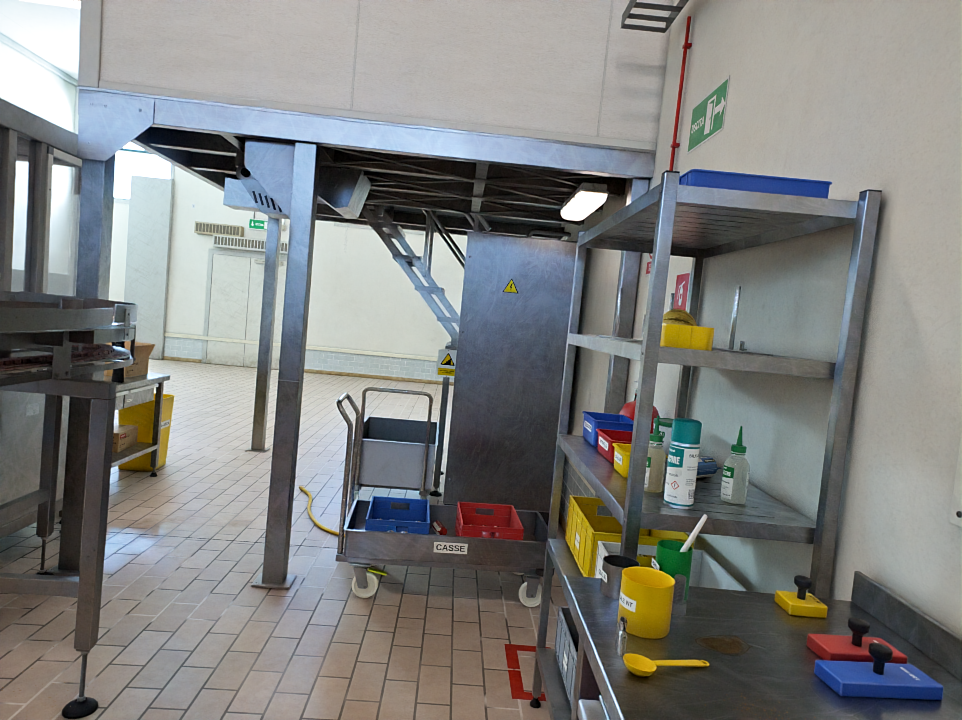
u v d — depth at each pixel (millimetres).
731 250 2125
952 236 1204
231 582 3266
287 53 3083
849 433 1445
